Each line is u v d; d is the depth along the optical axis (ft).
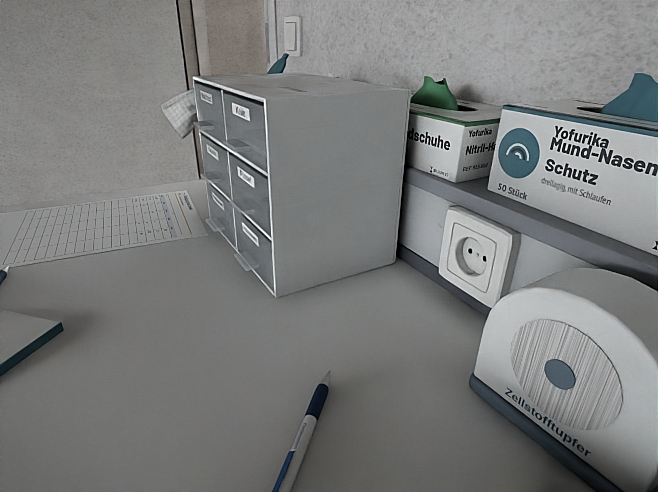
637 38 1.243
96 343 1.272
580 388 0.849
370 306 1.461
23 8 5.265
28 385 1.117
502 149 1.295
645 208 0.969
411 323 1.376
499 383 1.037
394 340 1.298
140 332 1.321
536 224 1.155
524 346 0.943
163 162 6.654
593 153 1.050
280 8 3.249
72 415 1.031
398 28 2.134
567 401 0.881
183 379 1.142
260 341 1.288
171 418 1.026
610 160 1.017
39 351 1.237
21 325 1.298
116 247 1.838
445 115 1.465
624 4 1.254
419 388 1.122
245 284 1.582
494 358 1.032
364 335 1.319
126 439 0.971
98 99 5.970
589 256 1.043
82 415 1.031
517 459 0.935
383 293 1.536
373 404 1.071
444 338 1.309
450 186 1.415
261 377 1.152
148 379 1.141
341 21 2.564
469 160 1.427
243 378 1.148
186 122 2.103
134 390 1.105
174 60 6.126
